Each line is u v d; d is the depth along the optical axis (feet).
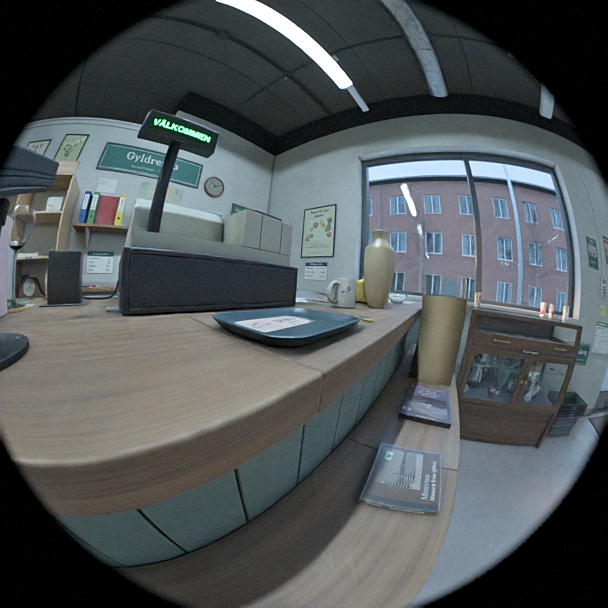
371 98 4.949
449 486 0.547
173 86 3.550
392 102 4.698
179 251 0.944
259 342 0.632
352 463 0.874
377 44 2.000
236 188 7.431
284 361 0.490
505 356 2.518
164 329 0.643
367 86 4.300
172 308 0.950
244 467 0.459
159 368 0.350
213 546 0.296
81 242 3.302
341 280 1.895
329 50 2.719
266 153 8.230
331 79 4.241
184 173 5.517
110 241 4.107
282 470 0.616
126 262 0.720
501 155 2.981
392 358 1.937
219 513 0.372
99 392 0.202
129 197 4.255
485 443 2.523
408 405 1.387
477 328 2.962
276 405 0.320
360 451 0.970
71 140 1.598
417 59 1.655
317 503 0.607
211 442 0.218
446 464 0.717
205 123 5.416
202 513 0.323
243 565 0.235
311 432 0.747
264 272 1.451
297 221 7.909
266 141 8.045
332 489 0.693
